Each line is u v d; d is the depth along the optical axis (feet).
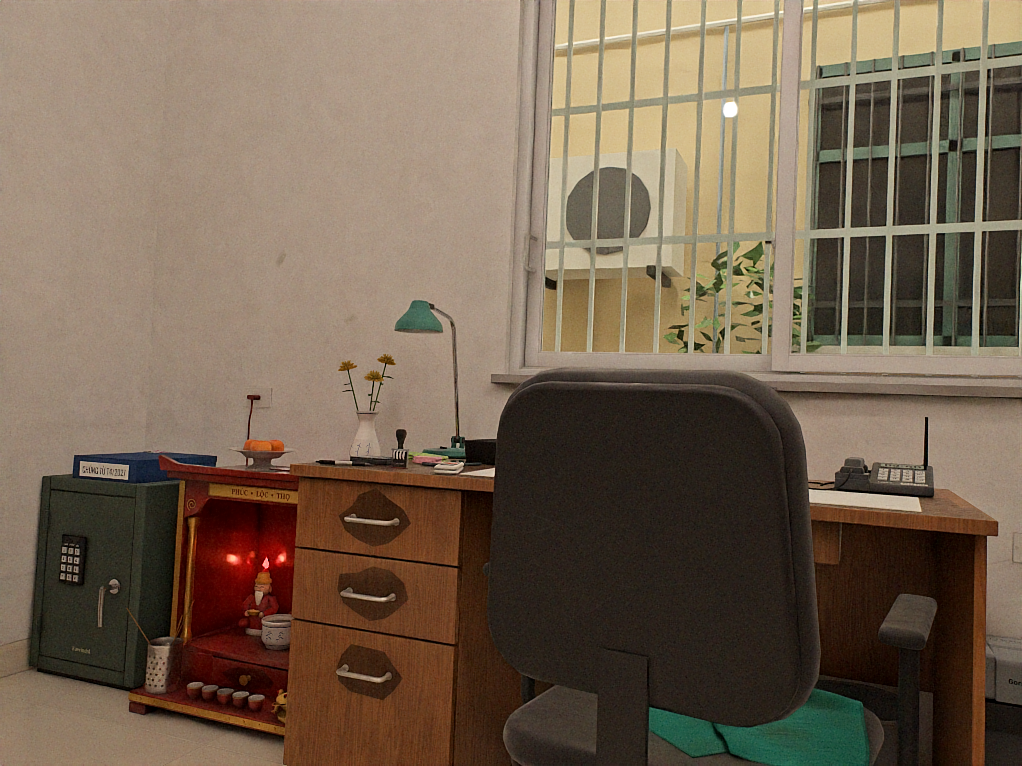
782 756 3.409
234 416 9.457
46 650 8.459
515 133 8.287
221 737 7.084
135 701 7.539
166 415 9.849
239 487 7.784
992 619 6.476
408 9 8.818
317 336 9.068
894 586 6.394
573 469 3.175
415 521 5.745
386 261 8.773
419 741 5.648
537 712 3.780
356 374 8.849
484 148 8.387
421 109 8.697
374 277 8.821
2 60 8.225
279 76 9.443
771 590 2.811
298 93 9.328
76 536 8.336
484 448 6.919
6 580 8.395
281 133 9.394
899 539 6.396
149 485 8.108
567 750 3.426
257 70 9.570
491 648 6.161
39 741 6.889
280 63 9.446
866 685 6.259
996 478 6.510
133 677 7.996
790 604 2.790
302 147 9.271
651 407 2.998
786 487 2.803
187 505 8.015
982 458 6.553
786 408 2.863
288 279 9.258
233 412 9.465
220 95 9.766
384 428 8.681
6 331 8.318
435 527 5.682
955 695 5.121
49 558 8.511
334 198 9.070
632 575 3.072
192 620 8.178
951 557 5.441
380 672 5.793
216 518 8.444
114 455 8.708
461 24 8.560
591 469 3.136
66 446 8.979
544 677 3.292
